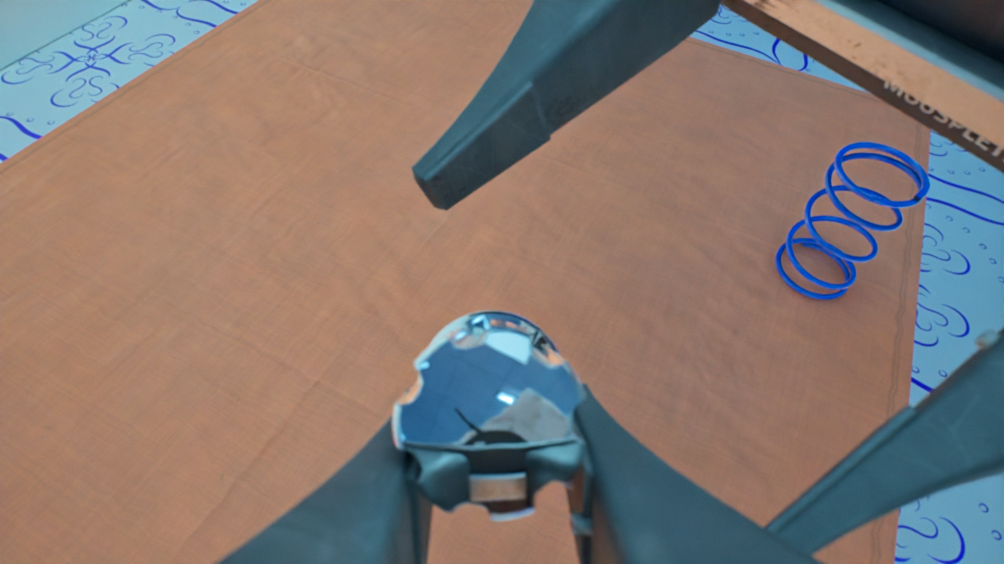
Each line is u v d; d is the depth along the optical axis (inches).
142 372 15.08
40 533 12.62
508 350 2.67
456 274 17.62
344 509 2.45
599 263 18.21
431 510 3.34
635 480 2.61
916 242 19.60
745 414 15.39
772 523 2.89
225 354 15.54
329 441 14.29
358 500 2.52
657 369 16.05
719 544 2.15
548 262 18.11
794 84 24.85
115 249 17.42
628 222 19.34
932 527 13.89
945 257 19.31
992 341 2.88
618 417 15.13
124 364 15.18
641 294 17.58
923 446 2.75
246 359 15.49
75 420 14.20
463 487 2.63
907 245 19.49
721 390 15.78
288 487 13.57
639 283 17.82
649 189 20.36
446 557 12.87
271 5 26.18
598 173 20.69
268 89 22.48
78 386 14.74
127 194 18.78
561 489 13.92
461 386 2.65
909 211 20.50
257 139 20.72
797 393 15.85
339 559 2.13
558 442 2.65
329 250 17.88
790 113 23.57
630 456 2.83
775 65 25.65
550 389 2.66
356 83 23.03
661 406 15.39
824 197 20.66
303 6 26.27
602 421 3.23
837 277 18.44
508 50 4.53
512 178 20.28
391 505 2.51
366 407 14.88
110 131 20.54
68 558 12.37
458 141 4.41
